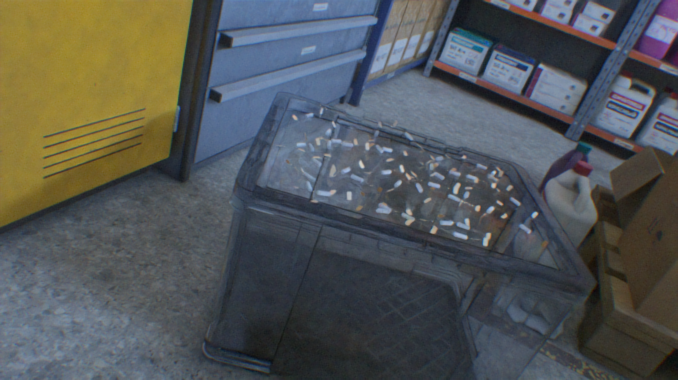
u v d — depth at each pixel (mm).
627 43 2423
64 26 746
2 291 778
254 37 1117
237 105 1250
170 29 961
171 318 838
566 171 1342
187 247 1003
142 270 911
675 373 1108
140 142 1035
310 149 798
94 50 818
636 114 2553
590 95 2571
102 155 949
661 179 1226
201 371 769
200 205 1138
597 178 2244
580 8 2845
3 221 808
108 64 859
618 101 2566
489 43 2777
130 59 901
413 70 2928
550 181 1349
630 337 1041
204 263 978
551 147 2441
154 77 983
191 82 1075
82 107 851
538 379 987
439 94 2641
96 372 712
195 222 1079
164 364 759
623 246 1265
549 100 2697
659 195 1193
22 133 765
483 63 2890
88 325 775
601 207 1520
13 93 720
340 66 1790
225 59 1107
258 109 1364
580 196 1210
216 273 965
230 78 1162
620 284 1128
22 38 693
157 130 1069
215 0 984
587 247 1438
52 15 719
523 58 2681
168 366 758
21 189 812
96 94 866
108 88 885
